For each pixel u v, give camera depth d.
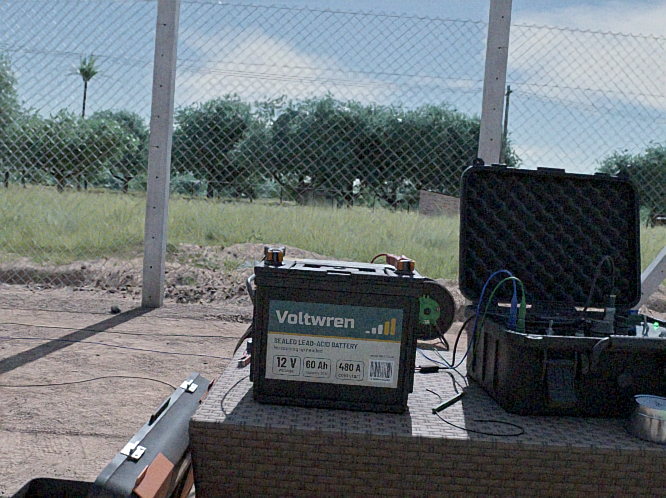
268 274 0.955
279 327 0.965
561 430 0.943
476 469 0.889
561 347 0.980
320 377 0.971
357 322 0.961
